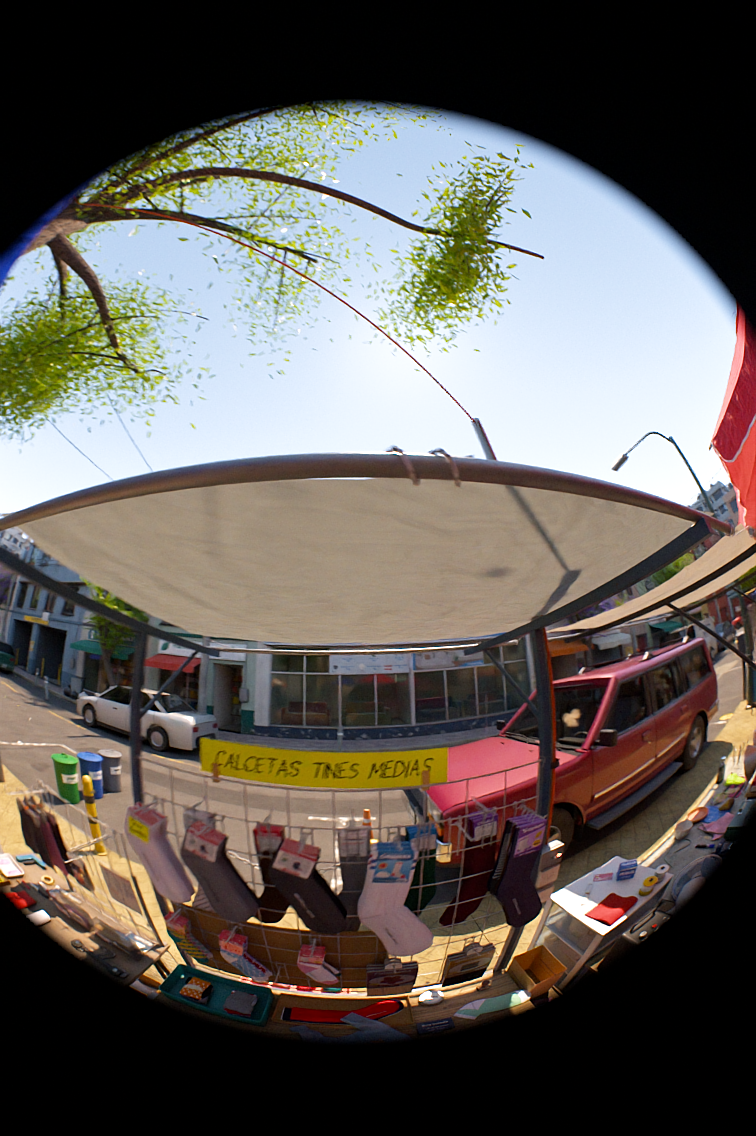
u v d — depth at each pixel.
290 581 0.429
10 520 0.177
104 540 0.312
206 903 0.338
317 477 0.186
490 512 0.278
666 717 1.423
